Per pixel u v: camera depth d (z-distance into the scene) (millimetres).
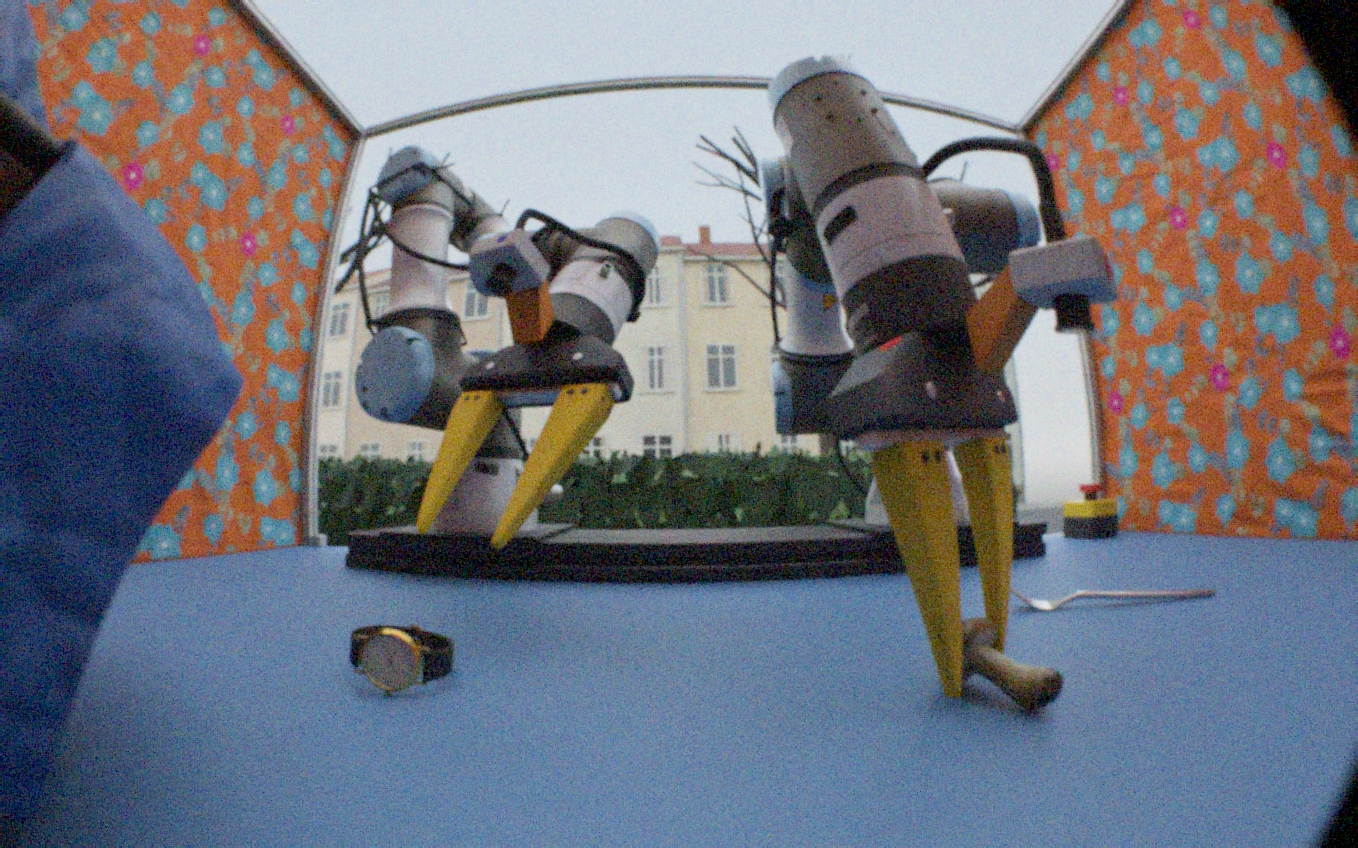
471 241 483
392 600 358
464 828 98
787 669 217
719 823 104
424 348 406
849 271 183
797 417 530
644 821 106
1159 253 361
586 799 117
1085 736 95
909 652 217
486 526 501
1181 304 340
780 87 198
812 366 499
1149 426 437
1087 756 85
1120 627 171
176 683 138
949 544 151
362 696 174
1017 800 81
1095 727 97
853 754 130
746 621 312
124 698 108
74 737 68
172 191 353
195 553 442
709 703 185
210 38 309
